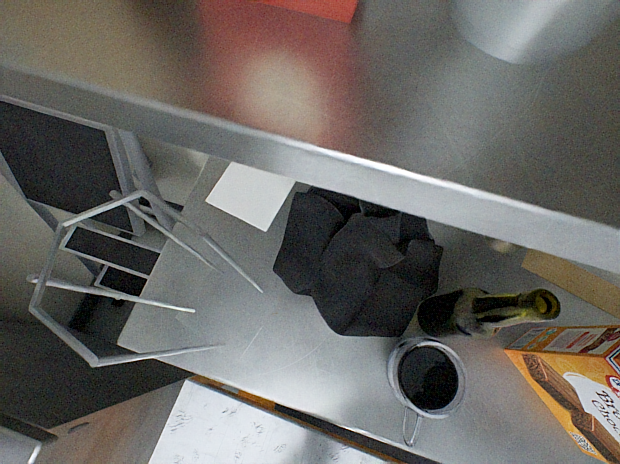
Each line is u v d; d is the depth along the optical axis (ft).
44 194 2.383
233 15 0.432
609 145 0.364
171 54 0.408
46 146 2.051
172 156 3.020
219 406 1.567
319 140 0.365
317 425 3.036
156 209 2.186
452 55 0.409
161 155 3.083
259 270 1.634
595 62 0.406
